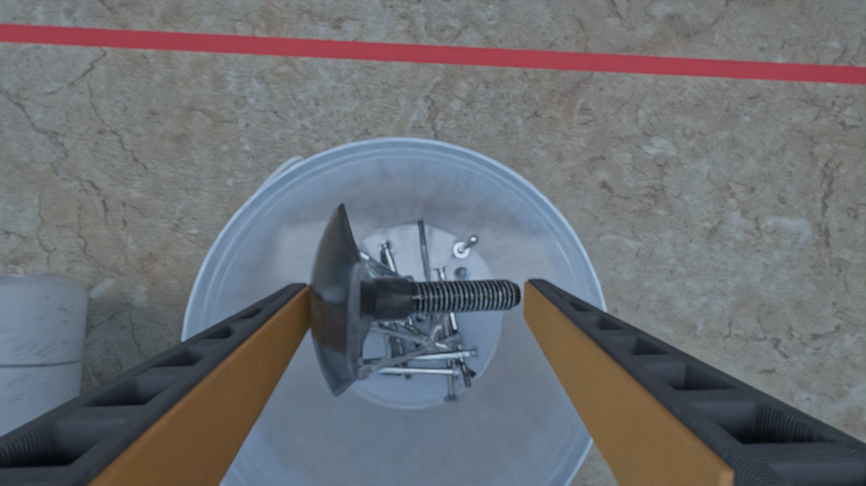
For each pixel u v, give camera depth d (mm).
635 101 422
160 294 389
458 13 426
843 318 405
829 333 403
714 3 435
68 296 205
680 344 398
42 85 406
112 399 52
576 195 410
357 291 80
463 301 104
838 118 426
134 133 404
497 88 419
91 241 392
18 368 178
